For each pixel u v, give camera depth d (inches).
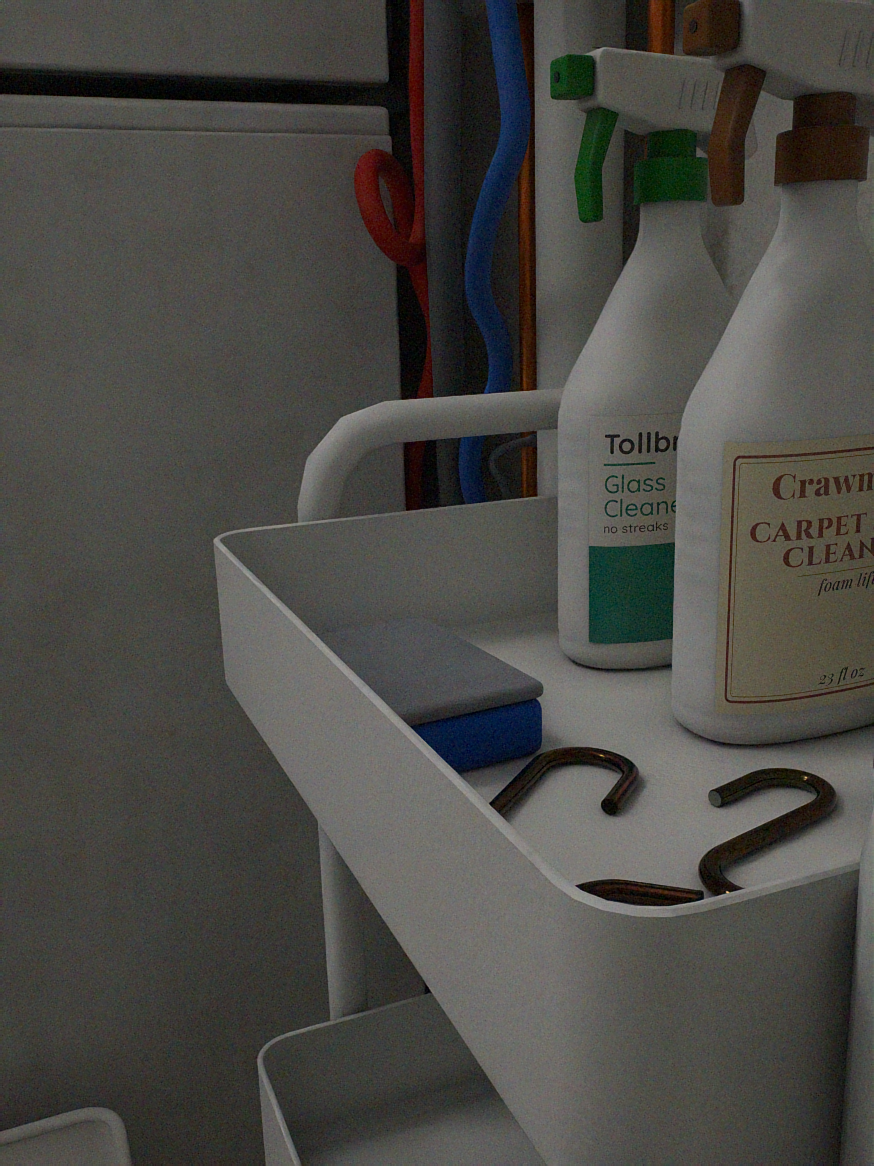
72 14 29.26
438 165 29.29
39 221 30.07
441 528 22.73
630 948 8.17
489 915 9.88
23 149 29.54
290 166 32.21
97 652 33.30
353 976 24.58
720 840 14.76
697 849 14.54
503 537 23.32
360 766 13.15
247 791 36.18
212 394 32.85
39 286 30.43
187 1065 37.64
